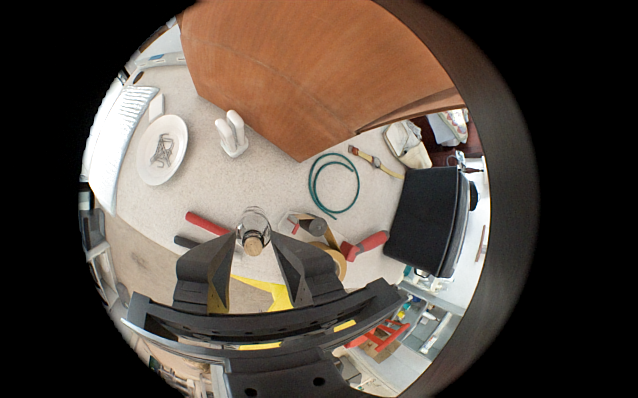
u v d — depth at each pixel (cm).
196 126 16.8
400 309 128.1
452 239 21.5
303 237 26.4
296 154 21.6
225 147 16.6
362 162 31.3
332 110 9.9
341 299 6.2
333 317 5.5
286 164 24.2
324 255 7.9
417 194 33.0
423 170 33.3
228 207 20.8
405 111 6.9
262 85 9.7
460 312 56.2
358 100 8.0
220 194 20.1
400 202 37.5
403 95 5.8
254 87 10.1
